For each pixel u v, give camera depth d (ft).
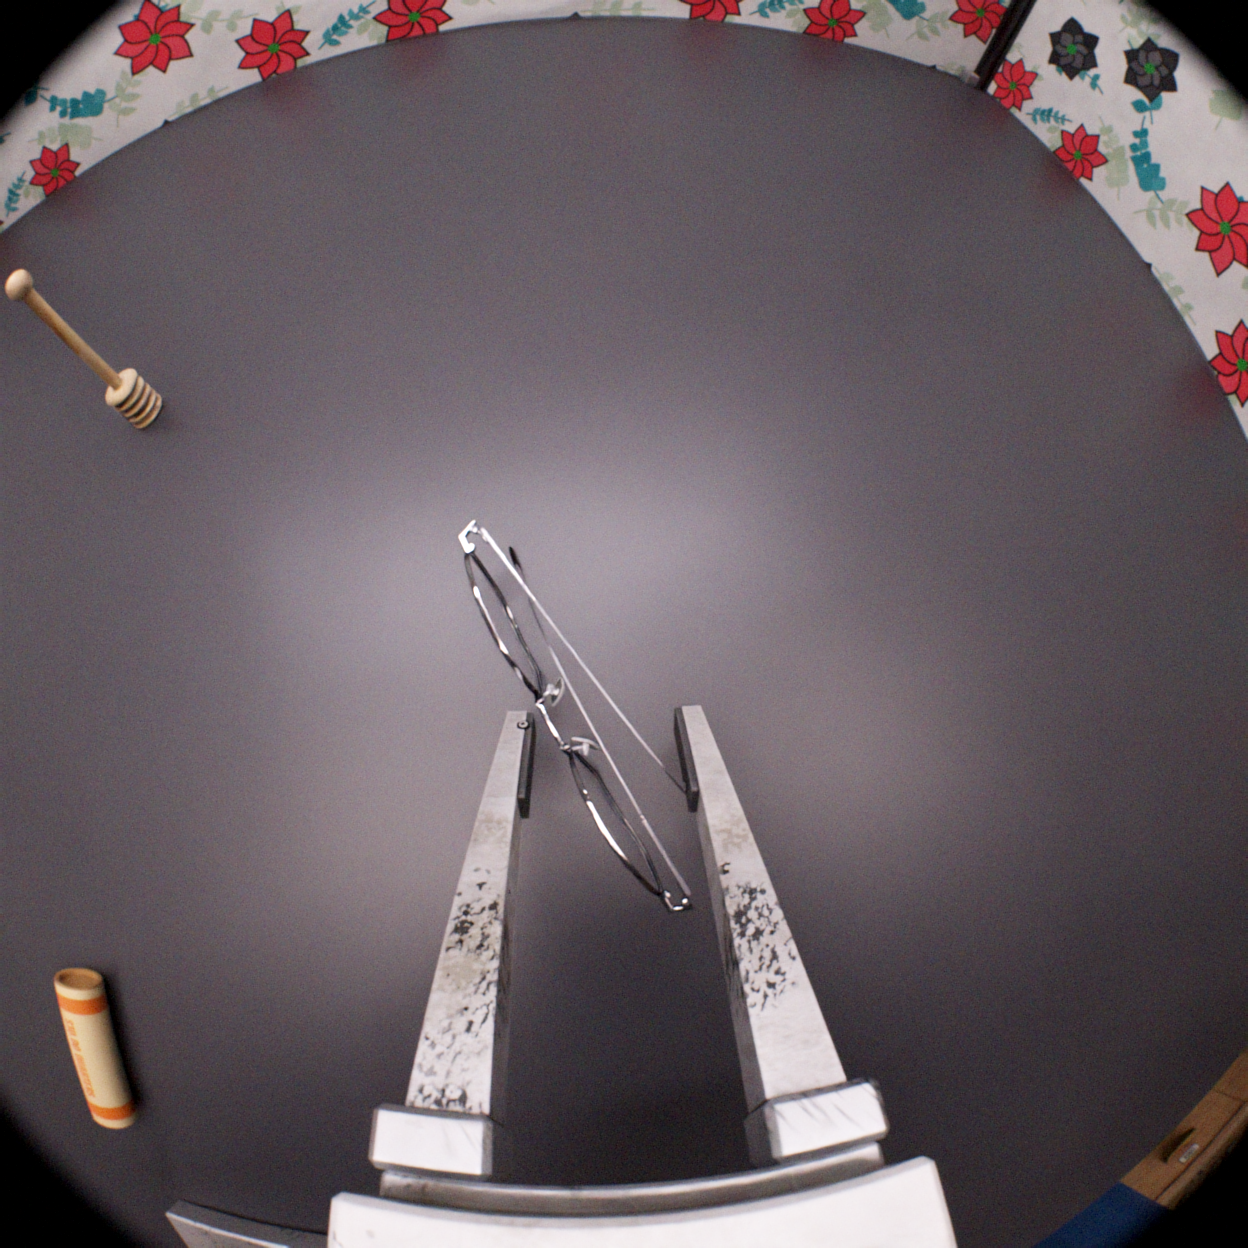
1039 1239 0.389
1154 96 0.625
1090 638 0.670
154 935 0.467
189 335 0.673
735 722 0.601
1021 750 0.619
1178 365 0.908
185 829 0.510
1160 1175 1.357
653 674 0.606
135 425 0.617
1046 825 0.597
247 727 0.550
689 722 0.498
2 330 0.664
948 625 0.651
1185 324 0.980
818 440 0.697
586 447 0.665
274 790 0.537
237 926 0.491
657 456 0.669
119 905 0.468
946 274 0.829
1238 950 0.554
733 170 0.846
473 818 0.554
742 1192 0.169
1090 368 0.824
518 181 0.792
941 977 0.541
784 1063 0.233
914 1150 0.471
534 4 0.984
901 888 0.568
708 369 0.709
